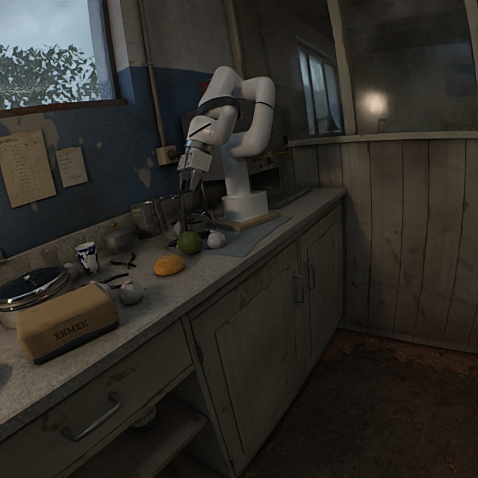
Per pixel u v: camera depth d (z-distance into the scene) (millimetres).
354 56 3343
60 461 365
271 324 881
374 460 869
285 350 989
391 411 1055
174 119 1182
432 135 1020
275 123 1303
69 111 820
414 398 1081
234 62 1455
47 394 336
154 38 1032
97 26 991
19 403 312
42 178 780
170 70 1126
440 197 1100
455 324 1222
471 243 1072
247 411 821
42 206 795
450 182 1052
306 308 1115
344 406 1144
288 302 964
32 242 779
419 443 875
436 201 1116
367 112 3556
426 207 1153
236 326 729
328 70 3192
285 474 898
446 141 1004
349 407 1133
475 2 710
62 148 822
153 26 1017
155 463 566
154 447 609
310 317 1158
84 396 408
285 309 951
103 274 734
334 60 2901
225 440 747
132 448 608
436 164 1064
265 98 830
